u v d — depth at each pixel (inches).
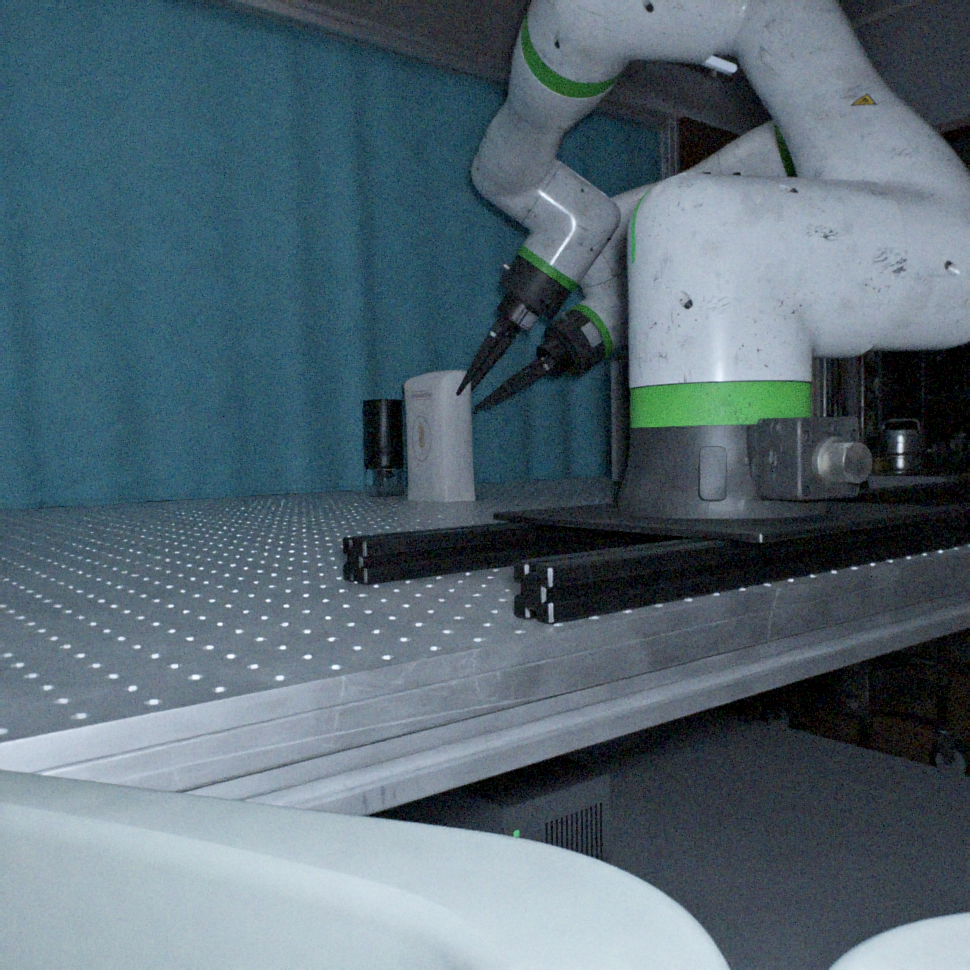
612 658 18.39
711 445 25.15
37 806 6.15
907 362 312.01
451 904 4.72
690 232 25.05
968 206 26.97
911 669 141.94
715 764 77.46
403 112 75.55
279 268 69.32
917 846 61.30
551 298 53.04
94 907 5.81
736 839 62.96
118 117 61.64
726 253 24.76
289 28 69.03
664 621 19.28
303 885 5.13
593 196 51.66
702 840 62.92
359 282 73.03
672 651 19.53
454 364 79.66
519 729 17.83
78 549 33.75
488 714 16.94
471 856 5.25
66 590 23.90
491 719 16.99
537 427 86.04
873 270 25.54
